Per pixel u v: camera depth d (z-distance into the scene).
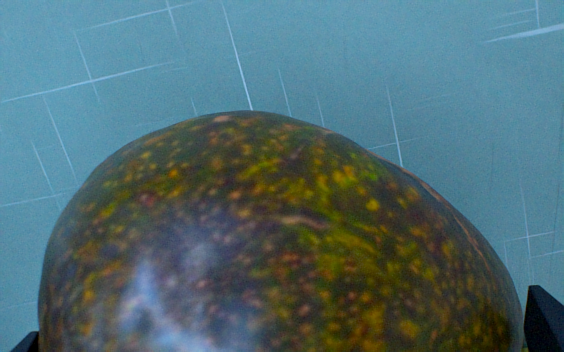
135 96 0.136
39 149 0.141
